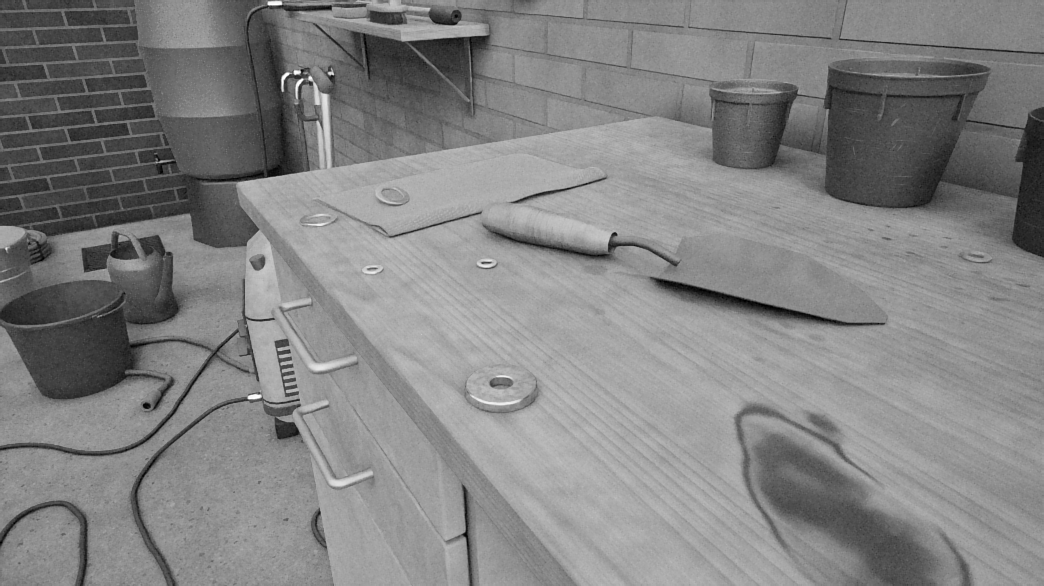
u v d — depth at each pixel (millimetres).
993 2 652
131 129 3158
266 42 2805
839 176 658
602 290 493
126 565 1405
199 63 2628
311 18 1802
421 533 521
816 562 269
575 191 708
